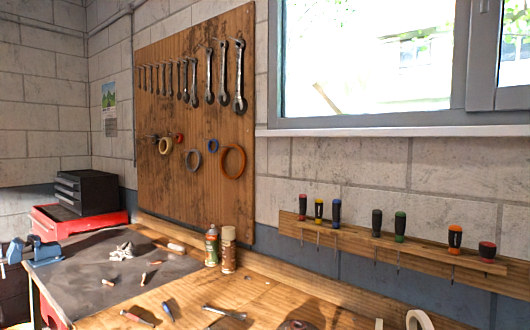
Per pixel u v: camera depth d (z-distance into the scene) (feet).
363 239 2.995
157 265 4.490
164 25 5.737
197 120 5.062
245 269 4.394
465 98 2.569
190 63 5.112
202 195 5.083
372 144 3.151
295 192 3.859
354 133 3.088
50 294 3.639
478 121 2.516
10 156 7.351
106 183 6.836
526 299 2.322
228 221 4.667
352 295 3.299
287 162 3.917
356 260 3.341
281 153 3.976
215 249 4.478
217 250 4.508
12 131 7.356
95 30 8.087
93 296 3.591
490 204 2.497
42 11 7.693
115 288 3.787
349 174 3.346
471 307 2.629
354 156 3.294
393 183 3.026
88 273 4.201
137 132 6.556
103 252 4.979
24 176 7.582
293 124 3.817
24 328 6.204
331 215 3.525
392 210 3.044
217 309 3.318
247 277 4.087
